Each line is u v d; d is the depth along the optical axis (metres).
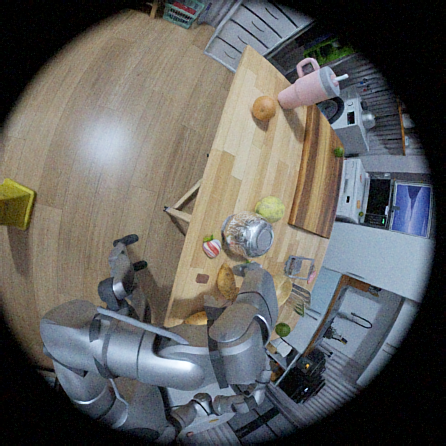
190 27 0.930
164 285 1.317
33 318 0.781
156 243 1.226
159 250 1.247
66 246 0.906
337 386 1.000
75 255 0.946
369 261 0.994
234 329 0.112
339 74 1.069
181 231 1.306
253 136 0.389
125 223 1.092
